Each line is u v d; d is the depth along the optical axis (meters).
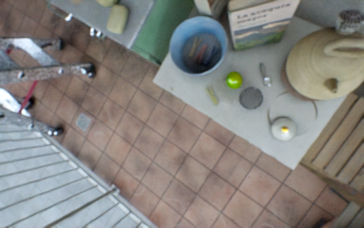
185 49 0.752
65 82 1.826
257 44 0.659
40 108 1.909
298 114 0.646
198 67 0.737
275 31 0.572
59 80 1.846
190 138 1.490
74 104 1.795
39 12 1.920
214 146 1.439
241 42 0.625
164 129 1.550
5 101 1.632
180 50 0.738
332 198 1.233
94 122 1.736
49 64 1.504
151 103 1.582
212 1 0.594
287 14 0.481
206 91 0.731
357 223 1.012
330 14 0.598
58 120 1.847
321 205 1.250
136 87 1.623
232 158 1.404
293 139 0.650
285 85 0.642
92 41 1.745
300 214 1.282
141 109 1.606
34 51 1.548
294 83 0.527
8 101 1.622
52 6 1.875
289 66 0.527
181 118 1.511
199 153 1.470
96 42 1.733
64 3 0.768
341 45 0.376
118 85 1.668
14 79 1.247
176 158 1.520
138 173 1.610
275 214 1.323
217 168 1.433
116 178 1.668
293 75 0.516
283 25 0.539
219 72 0.718
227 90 0.710
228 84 0.667
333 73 0.441
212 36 0.723
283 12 0.469
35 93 1.928
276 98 0.665
